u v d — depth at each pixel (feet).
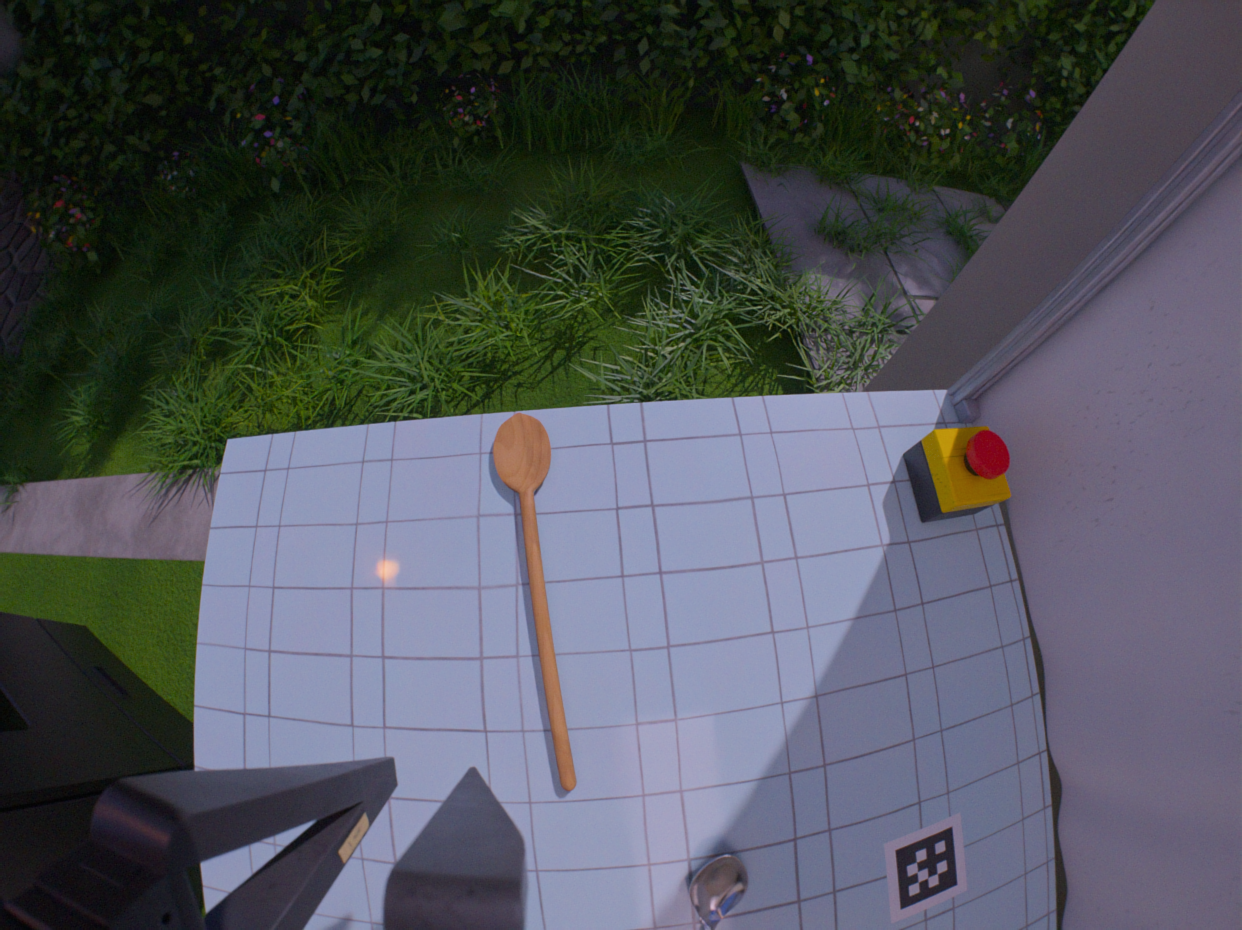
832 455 1.328
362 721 1.009
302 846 0.251
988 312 2.172
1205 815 0.492
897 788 0.969
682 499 1.266
